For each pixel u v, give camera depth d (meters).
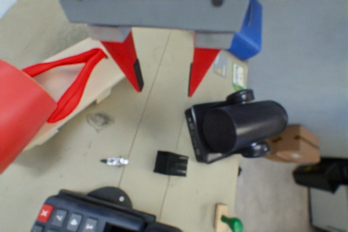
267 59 0.941
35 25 0.295
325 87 1.039
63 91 0.246
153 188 0.333
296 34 0.762
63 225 0.182
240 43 0.494
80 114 0.299
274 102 0.330
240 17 0.080
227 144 0.266
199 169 0.395
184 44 0.458
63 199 0.195
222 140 0.275
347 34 0.708
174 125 0.388
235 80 0.530
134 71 0.141
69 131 0.285
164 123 0.376
